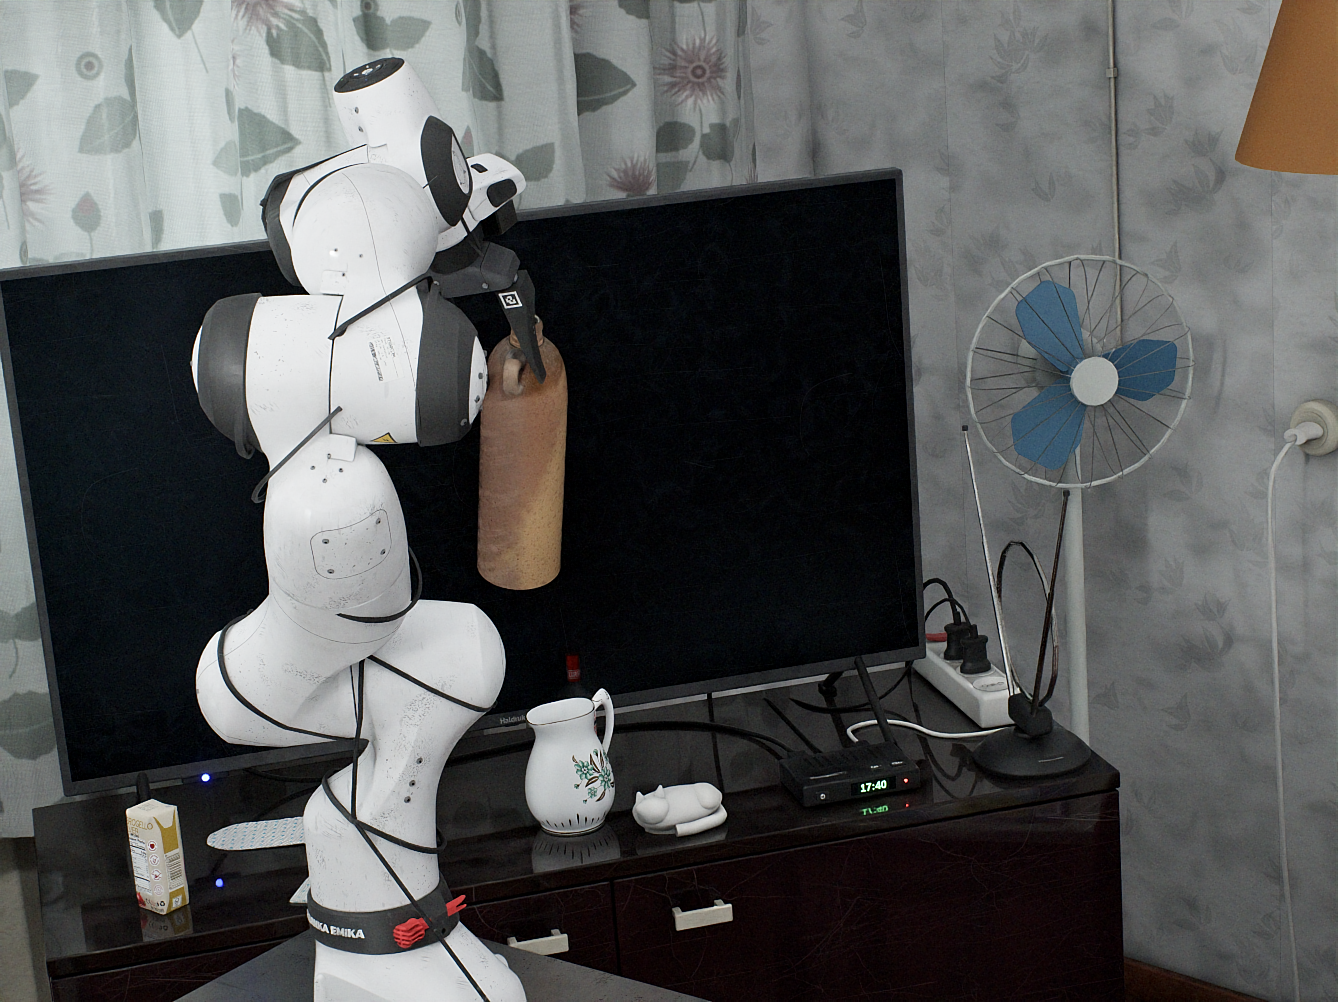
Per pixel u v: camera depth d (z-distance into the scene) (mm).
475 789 2834
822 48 3814
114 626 2690
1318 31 2848
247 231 3051
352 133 2339
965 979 2761
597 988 2320
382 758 2153
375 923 2172
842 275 2810
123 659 2701
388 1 3112
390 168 2063
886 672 3104
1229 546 3512
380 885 2171
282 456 1937
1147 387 3346
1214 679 3583
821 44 3813
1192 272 3449
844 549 2888
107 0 2779
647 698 2868
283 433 1929
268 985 2376
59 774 2887
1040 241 3615
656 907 2644
